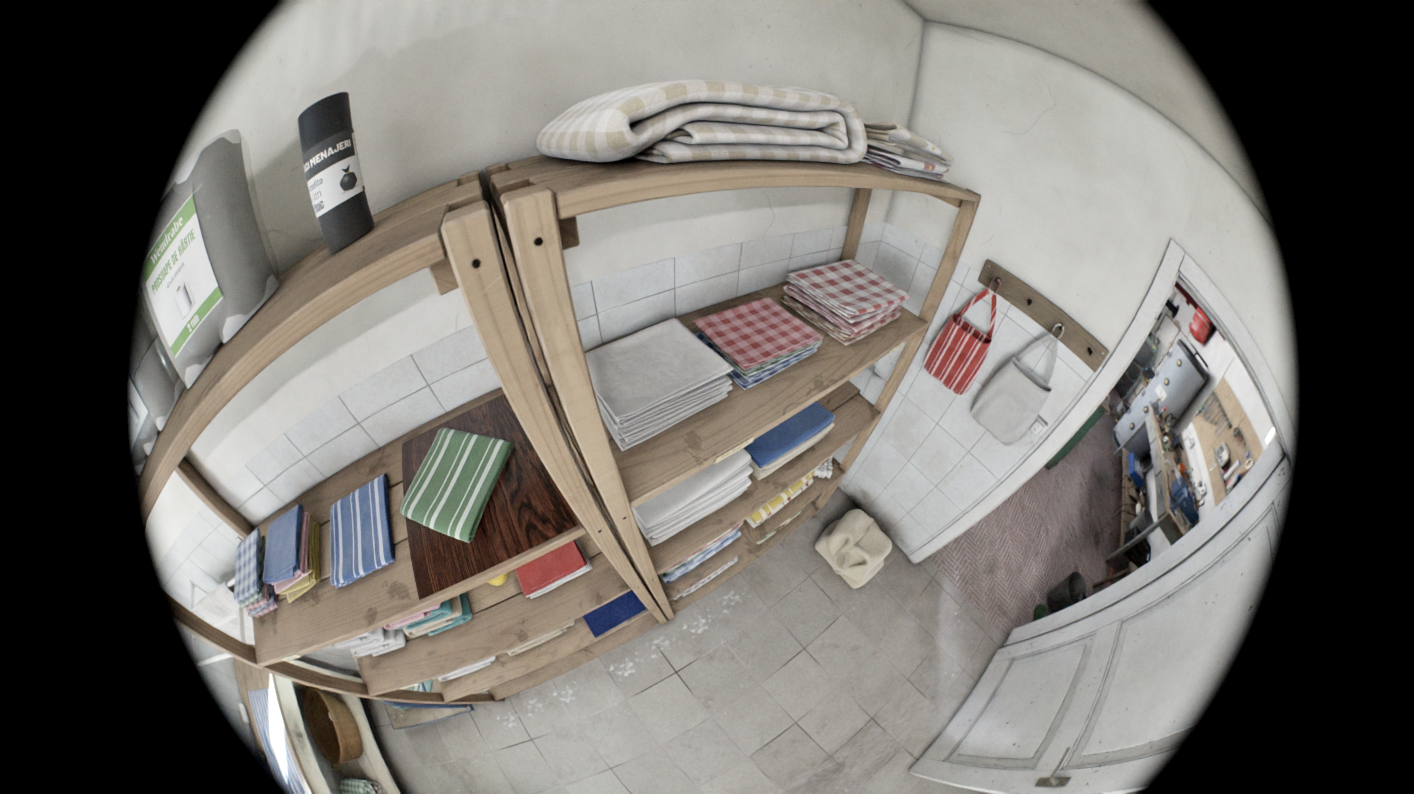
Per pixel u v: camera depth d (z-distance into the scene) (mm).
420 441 537
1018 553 1682
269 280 131
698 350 654
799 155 337
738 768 953
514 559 417
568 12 271
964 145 751
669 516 798
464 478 488
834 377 732
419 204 256
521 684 1077
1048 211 620
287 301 116
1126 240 408
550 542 445
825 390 703
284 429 307
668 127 243
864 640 1432
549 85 357
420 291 438
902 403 1488
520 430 583
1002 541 1771
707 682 1296
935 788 668
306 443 363
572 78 368
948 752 740
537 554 436
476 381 620
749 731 1106
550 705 1102
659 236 690
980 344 964
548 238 205
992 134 644
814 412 1119
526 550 430
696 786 871
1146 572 474
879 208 1093
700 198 683
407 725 647
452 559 394
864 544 1636
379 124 219
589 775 851
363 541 357
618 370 606
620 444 574
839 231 1044
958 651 1291
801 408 677
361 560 330
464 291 187
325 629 216
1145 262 370
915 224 1076
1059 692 499
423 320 470
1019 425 921
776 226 869
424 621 524
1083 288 616
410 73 197
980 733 702
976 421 1098
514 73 308
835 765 926
